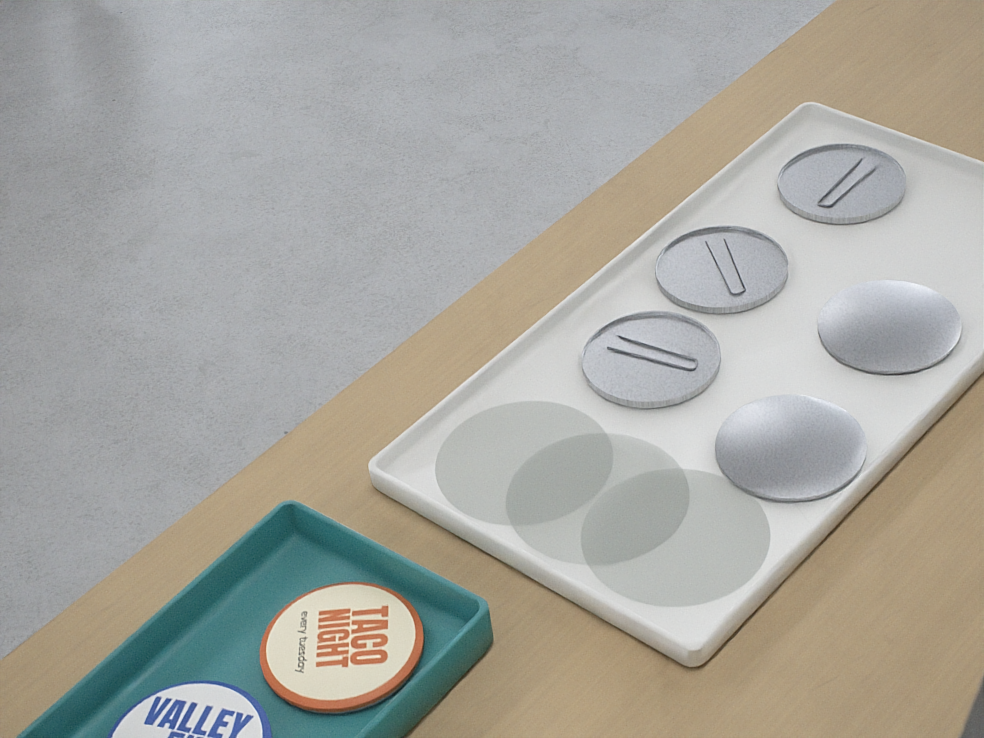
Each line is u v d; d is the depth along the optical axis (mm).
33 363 2245
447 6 2766
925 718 618
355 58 2684
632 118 2499
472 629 642
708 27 2648
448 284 2275
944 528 679
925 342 744
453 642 637
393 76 2638
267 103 2619
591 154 2447
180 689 647
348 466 736
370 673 643
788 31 2619
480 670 652
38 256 2405
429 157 2480
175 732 632
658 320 773
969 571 663
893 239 801
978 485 693
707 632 640
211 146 2553
